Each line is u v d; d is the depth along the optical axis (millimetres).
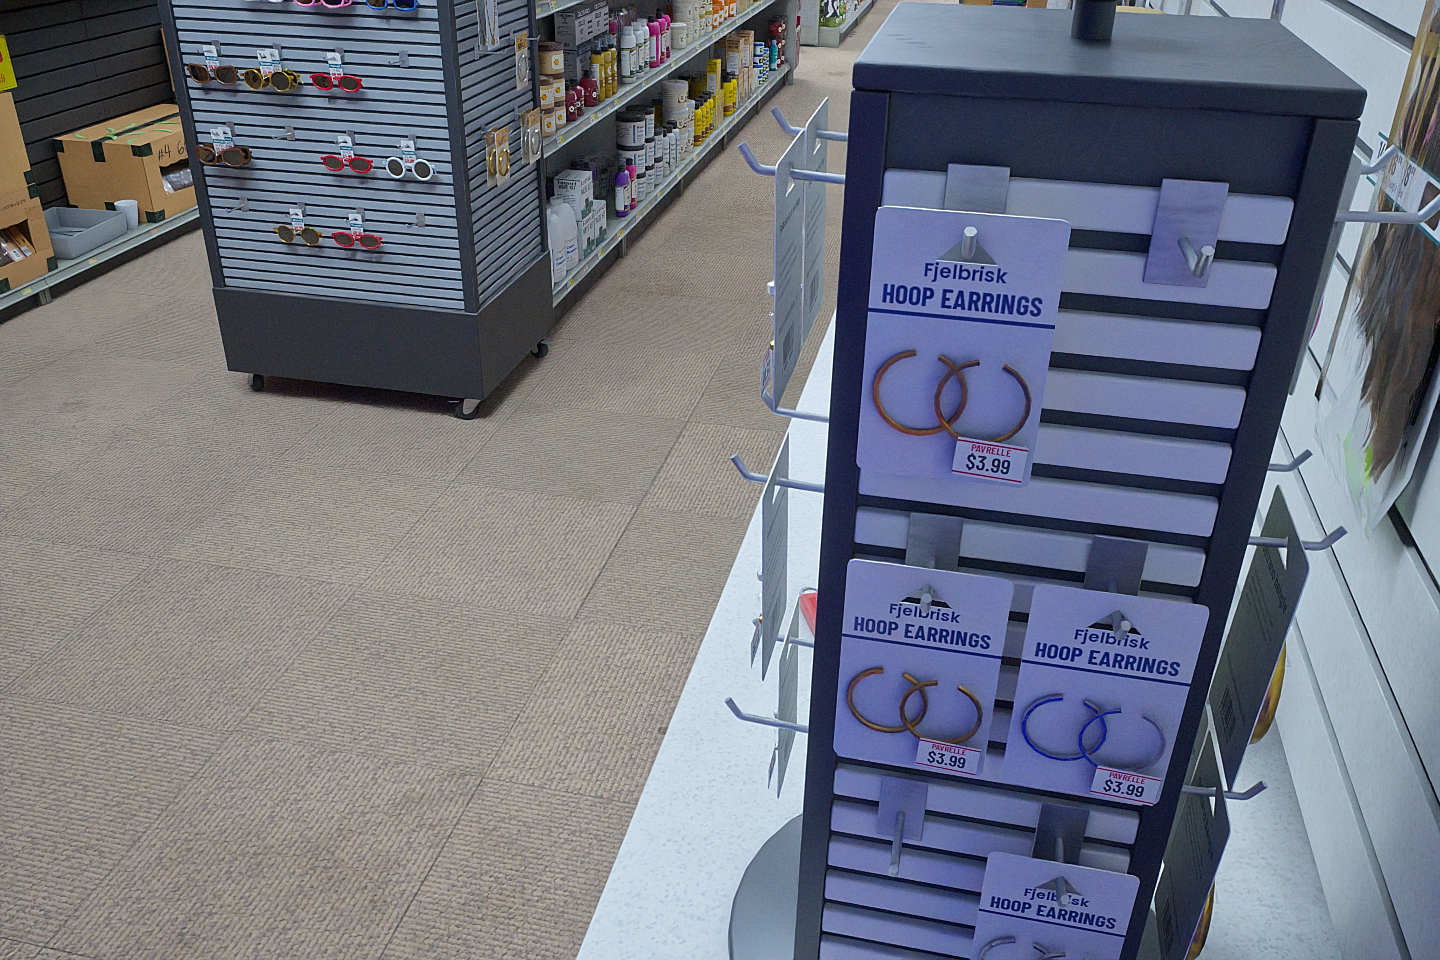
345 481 3086
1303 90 396
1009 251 414
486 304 3269
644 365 3774
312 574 2706
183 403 3475
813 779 583
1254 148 413
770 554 566
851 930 626
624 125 4717
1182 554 484
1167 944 635
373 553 2787
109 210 4667
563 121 3857
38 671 2386
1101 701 493
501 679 2388
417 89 2960
